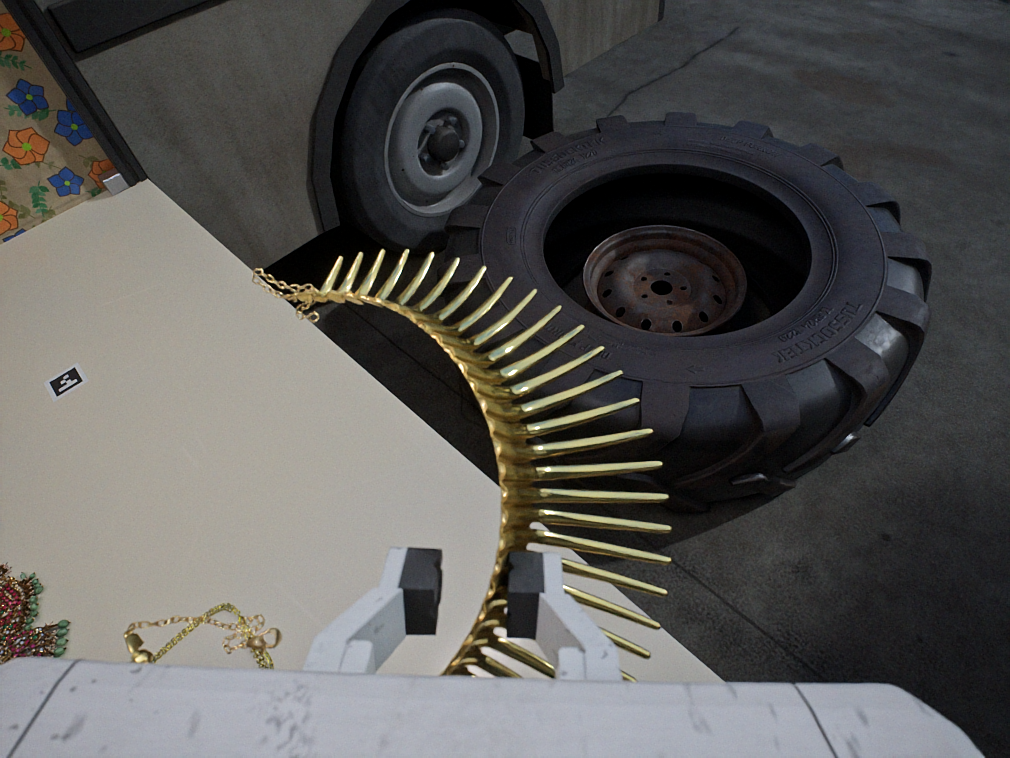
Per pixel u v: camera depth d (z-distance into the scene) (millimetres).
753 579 1169
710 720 109
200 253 799
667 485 1145
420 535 526
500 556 150
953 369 1440
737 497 1217
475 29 1462
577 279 1732
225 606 498
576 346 1122
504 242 1327
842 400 1043
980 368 1436
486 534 522
